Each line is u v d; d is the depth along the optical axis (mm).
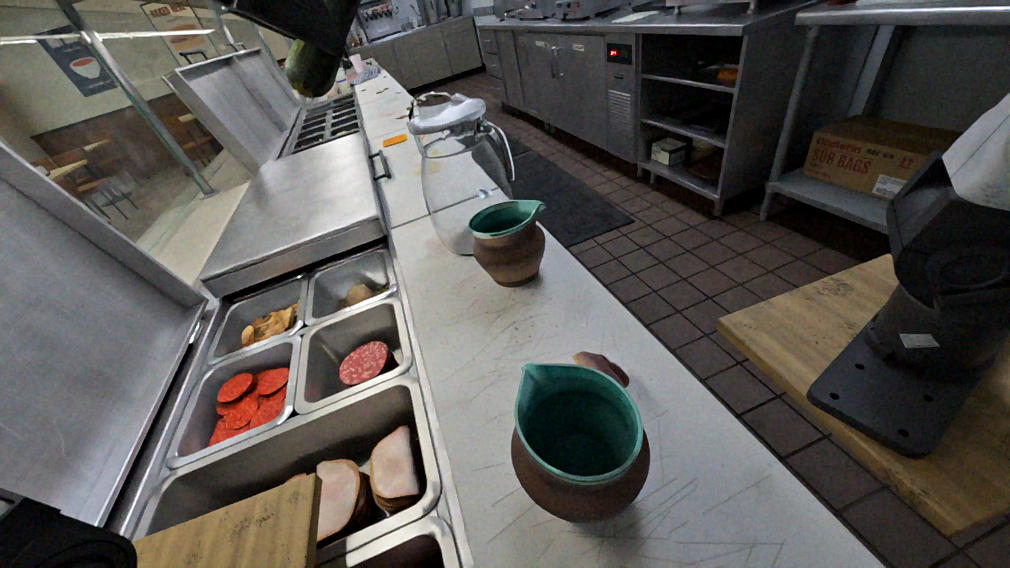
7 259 456
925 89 1547
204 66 1341
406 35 6127
